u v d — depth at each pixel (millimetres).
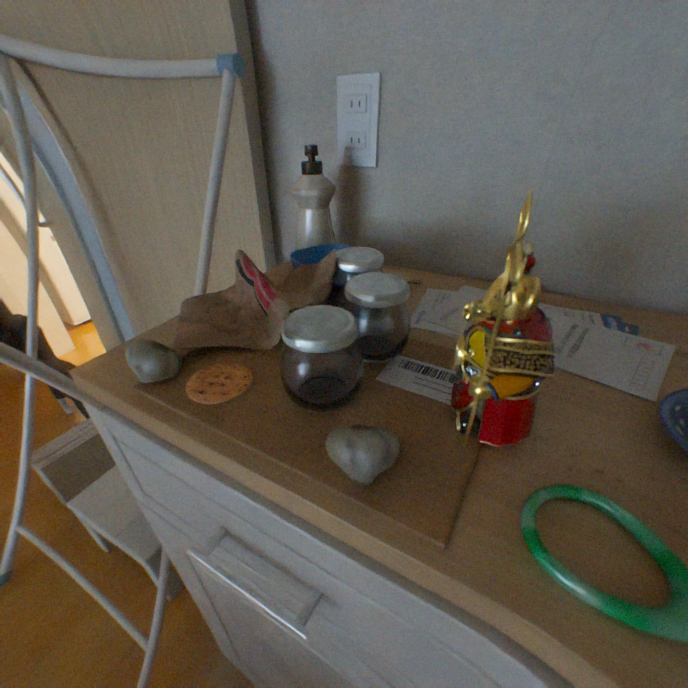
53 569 1035
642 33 387
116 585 988
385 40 474
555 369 357
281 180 660
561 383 339
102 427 383
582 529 222
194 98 611
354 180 590
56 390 1463
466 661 226
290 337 264
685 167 406
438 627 221
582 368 353
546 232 489
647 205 427
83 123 788
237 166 636
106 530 887
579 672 180
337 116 547
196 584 559
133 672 851
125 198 845
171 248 850
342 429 241
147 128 700
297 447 274
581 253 480
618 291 480
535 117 436
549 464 262
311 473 254
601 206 445
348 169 586
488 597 192
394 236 602
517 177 474
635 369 350
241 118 585
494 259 541
